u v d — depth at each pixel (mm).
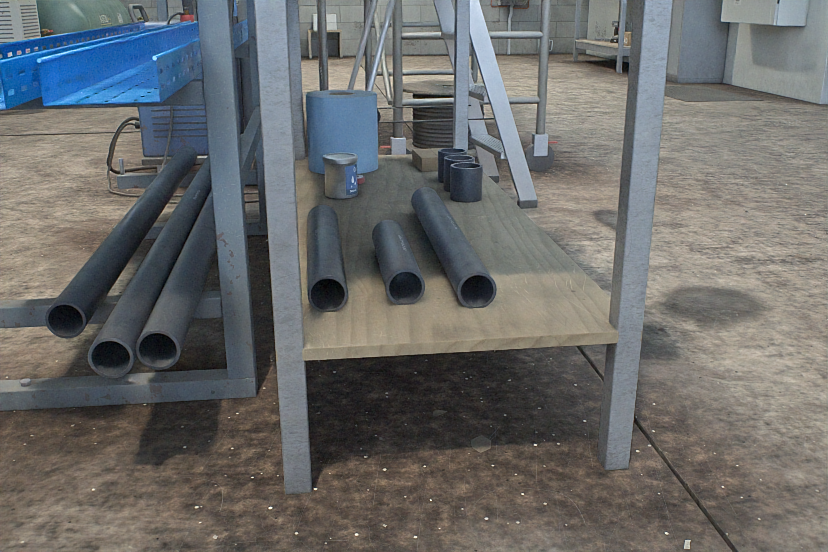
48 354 1693
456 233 1472
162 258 1477
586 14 10292
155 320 1188
